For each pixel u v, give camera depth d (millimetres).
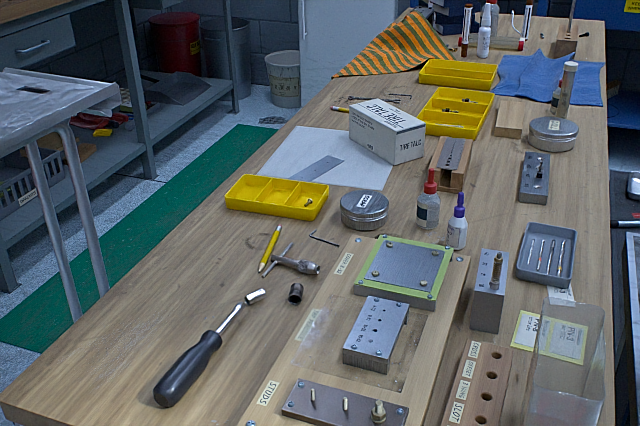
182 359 608
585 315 692
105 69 3481
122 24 2524
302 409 552
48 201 1418
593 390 599
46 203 1417
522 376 616
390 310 645
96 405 594
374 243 788
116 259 2332
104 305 721
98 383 618
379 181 964
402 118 1018
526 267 765
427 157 1033
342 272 737
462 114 1132
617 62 3155
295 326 685
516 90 1279
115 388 612
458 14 1627
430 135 1107
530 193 894
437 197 920
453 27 1639
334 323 661
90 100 1180
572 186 941
